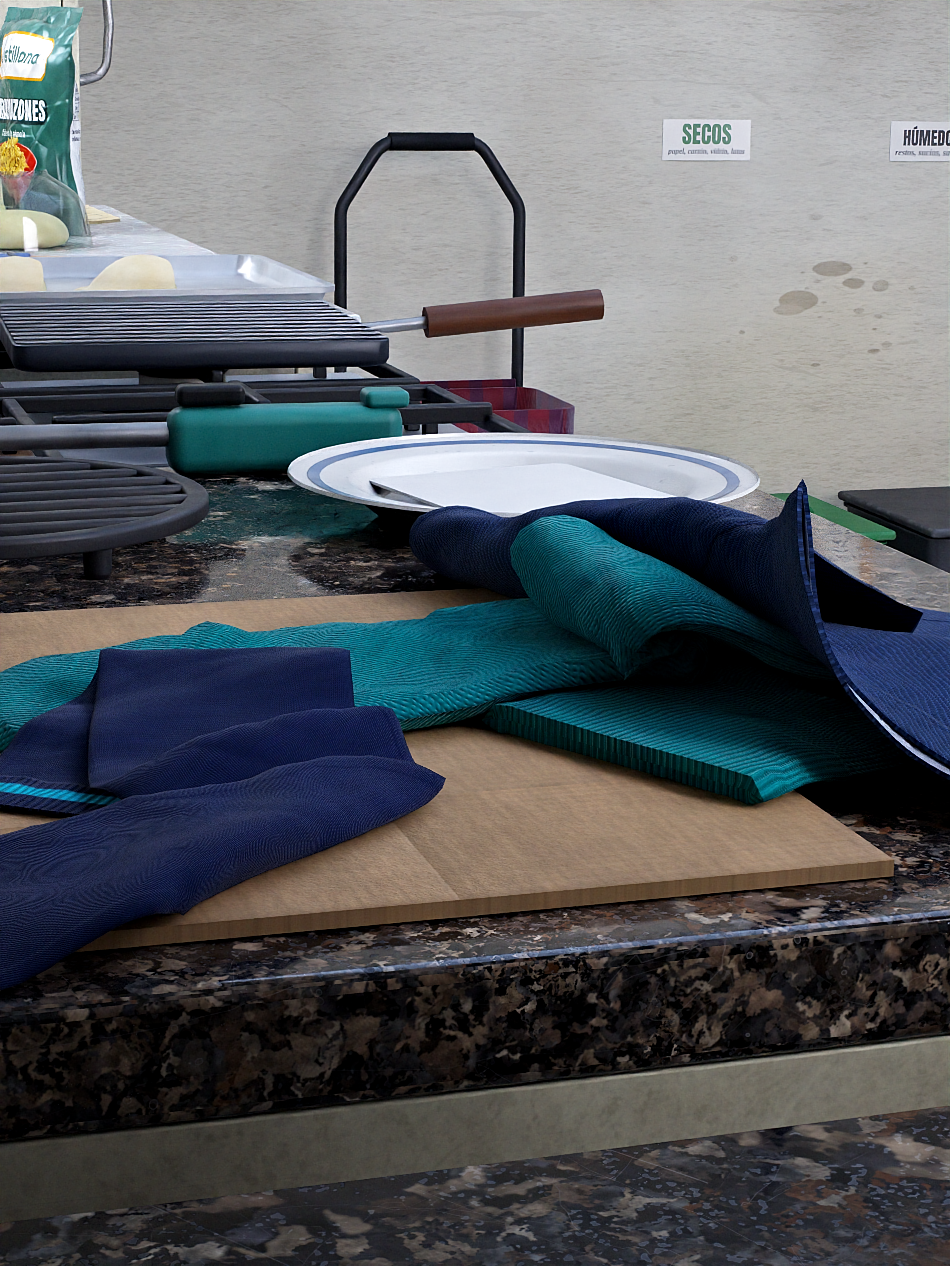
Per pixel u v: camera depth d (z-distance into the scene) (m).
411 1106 0.516
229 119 3.391
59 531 0.870
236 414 1.065
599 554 0.703
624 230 3.599
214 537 0.940
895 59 3.664
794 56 3.615
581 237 3.582
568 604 0.692
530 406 3.466
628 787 0.617
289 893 0.537
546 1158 0.467
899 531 3.560
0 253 2.140
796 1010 0.537
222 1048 0.498
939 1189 0.456
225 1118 0.505
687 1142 0.474
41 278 1.681
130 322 1.502
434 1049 0.513
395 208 3.490
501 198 3.533
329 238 3.471
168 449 1.065
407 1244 0.432
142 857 0.522
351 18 3.409
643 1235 0.437
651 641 0.669
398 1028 0.509
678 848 0.571
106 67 2.783
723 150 3.614
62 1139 0.494
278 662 0.647
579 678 0.674
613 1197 0.451
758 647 0.659
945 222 3.749
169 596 0.840
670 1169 0.463
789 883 0.558
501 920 0.536
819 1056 0.543
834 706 0.669
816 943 0.534
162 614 0.793
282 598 0.839
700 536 0.698
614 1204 0.448
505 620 0.754
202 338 1.415
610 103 3.548
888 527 3.594
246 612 0.798
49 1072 0.488
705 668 0.697
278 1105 0.505
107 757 0.609
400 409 1.279
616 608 0.667
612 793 0.612
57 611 0.795
